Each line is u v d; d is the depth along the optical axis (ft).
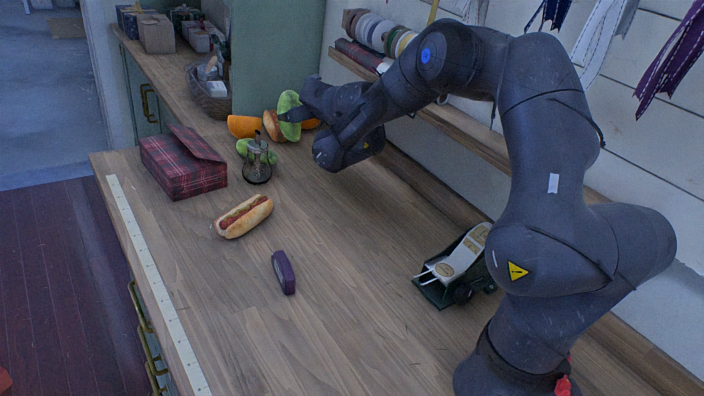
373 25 3.619
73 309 5.961
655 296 2.606
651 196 2.432
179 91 5.451
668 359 2.579
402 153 4.110
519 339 2.016
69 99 10.545
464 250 2.989
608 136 2.544
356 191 3.911
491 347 2.174
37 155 8.594
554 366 2.080
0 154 8.451
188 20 7.065
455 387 2.462
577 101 1.841
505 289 1.752
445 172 3.783
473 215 3.543
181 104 5.183
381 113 2.791
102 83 7.599
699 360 2.492
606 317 2.816
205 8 7.432
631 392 2.635
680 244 2.370
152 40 6.188
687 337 2.515
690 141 2.223
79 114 10.057
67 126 9.582
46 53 12.462
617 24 2.155
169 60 6.191
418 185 4.006
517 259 1.637
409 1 3.564
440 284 3.075
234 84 4.548
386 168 4.303
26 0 14.483
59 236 6.983
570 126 1.798
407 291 3.030
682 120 2.230
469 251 2.967
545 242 1.617
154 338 4.009
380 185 4.045
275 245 3.207
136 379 5.314
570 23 2.569
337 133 3.053
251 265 3.014
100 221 7.386
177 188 3.381
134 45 6.451
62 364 5.330
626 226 1.734
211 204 3.476
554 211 1.676
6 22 13.897
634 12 2.168
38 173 8.133
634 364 2.738
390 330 2.744
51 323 5.746
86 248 6.864
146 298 2.672
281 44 4.589
